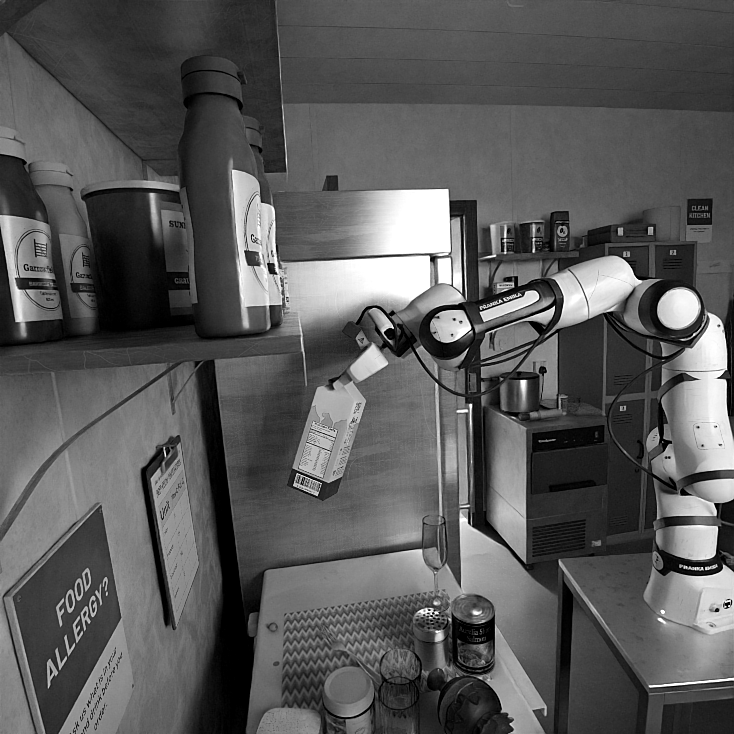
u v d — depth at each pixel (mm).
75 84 602
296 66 2133
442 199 1196
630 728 1568
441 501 1333
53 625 472
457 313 823
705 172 2989
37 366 270
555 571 2525
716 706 1618
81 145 655
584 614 2167
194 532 1035
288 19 1763
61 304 468
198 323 305
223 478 1556
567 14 1818
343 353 1214
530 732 728
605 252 2454
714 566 891
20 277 374
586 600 1011
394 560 1257
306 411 1221
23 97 504
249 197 302
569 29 1929
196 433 1229
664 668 802
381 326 892
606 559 1150
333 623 1018
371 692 727
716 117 2946
